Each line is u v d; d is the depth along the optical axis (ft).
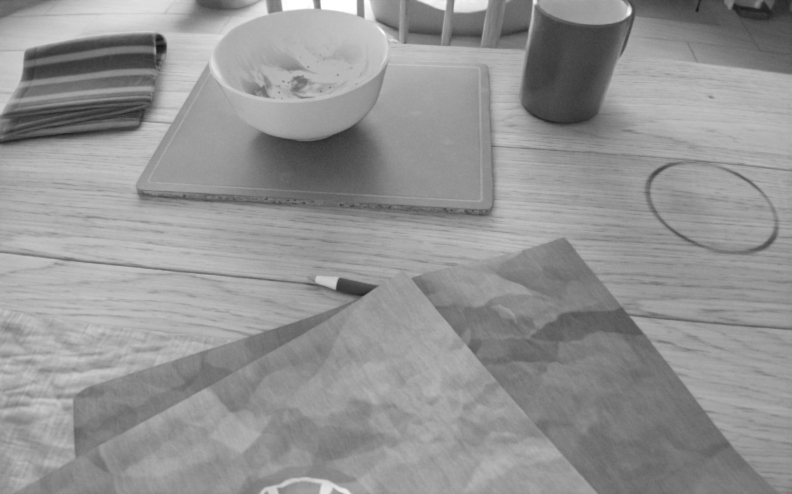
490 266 1.275
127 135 1.670
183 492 0.961
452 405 1.062
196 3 7.789
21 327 1.205
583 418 1.045
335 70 1.737
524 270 1.277
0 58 7.013
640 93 1.774
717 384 1.091
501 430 1.029
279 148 1.584
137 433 1.029
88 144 1.645
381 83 1.518
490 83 1.826
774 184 1.482
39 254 1.355
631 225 1.386
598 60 1.507
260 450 1.011
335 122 1.455
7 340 1.182
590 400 1.069
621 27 1.456
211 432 1.035
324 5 7.654
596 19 1.642
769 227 1.375
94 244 1.373
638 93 1.774
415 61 1.889
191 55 1.979
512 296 1.214
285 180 1.492
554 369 1.112
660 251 1.328
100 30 7.356
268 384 1.097
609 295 1.239
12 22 7.731
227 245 1.364
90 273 1.311
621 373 1.109
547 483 0.963
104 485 0.964
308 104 1.368
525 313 1.188
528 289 1.236
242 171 1.519
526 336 1.152
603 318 1.198
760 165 1.537
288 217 1.426
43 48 1.862
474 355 1.125
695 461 0.982
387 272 1.298
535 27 1.536
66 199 1.486
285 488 0.965
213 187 1.478
